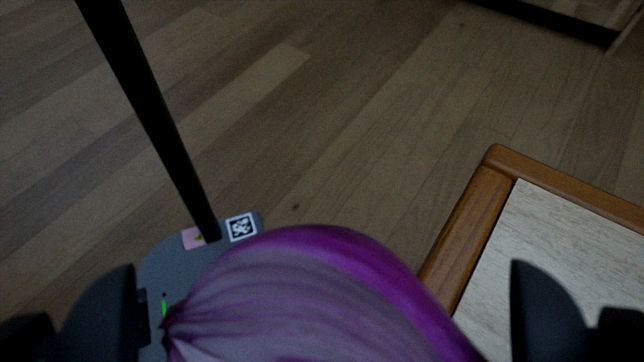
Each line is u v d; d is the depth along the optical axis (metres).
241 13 1.657
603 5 1.398
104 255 0.981
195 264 0.800
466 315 0.168
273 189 1.108
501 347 0.161
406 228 1.035
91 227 1.029
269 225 1.037
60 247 0.994
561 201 0.205
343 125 1.263
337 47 1.517
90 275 0.949
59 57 1.465
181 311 0.092
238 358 0.087
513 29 1.602
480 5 1.708
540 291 0.069
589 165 1.171
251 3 1.706
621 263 0.184
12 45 1.507
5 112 1.286
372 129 1.253
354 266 0.070
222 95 1.345
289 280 0.076
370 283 0.069
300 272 0.073
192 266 0.797
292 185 1.117
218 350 0.089
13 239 1.006
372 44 1.531
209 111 1.297
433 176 1.141
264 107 1.311
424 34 1.575
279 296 0.078
